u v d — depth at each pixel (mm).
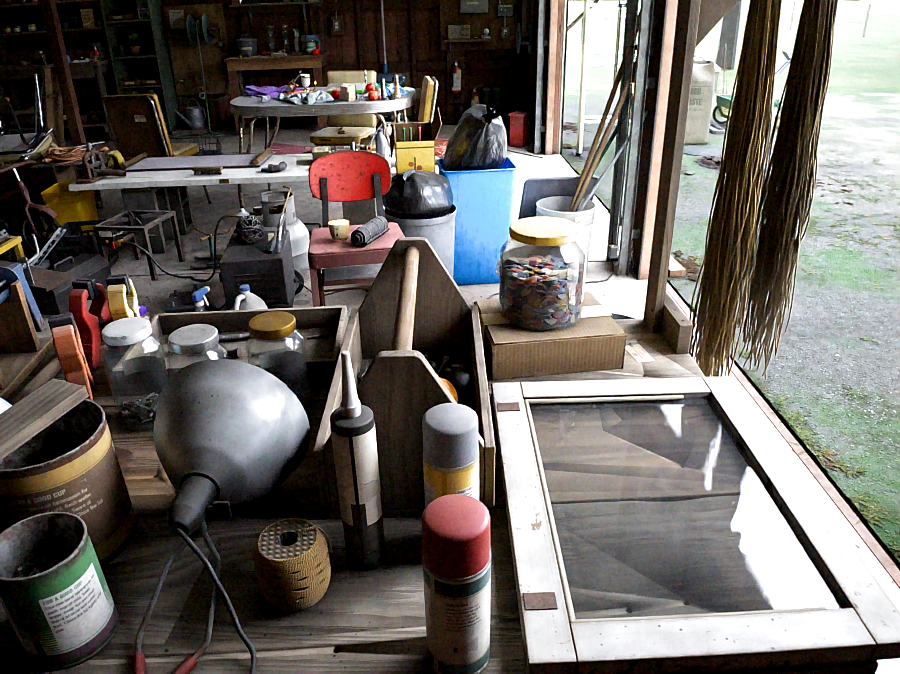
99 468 807
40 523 728
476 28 7659
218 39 7603
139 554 858
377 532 812
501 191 3279
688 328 1285
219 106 8046
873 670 692
